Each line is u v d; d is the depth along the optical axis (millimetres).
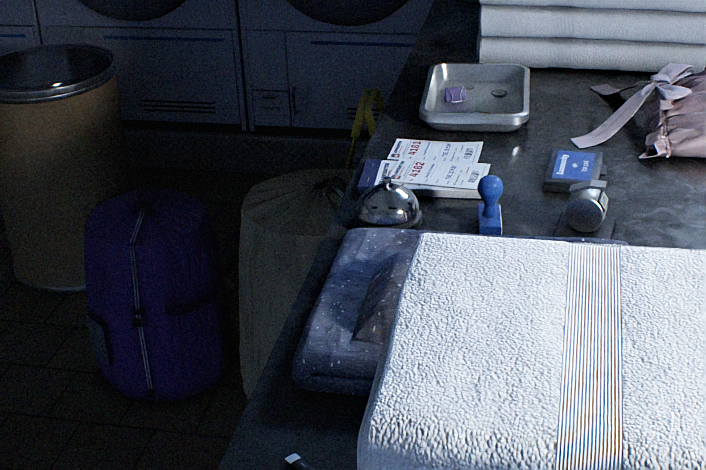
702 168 1431
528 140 1530
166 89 3886
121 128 3238
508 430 619
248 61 3770
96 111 3087
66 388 2852
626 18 1698
